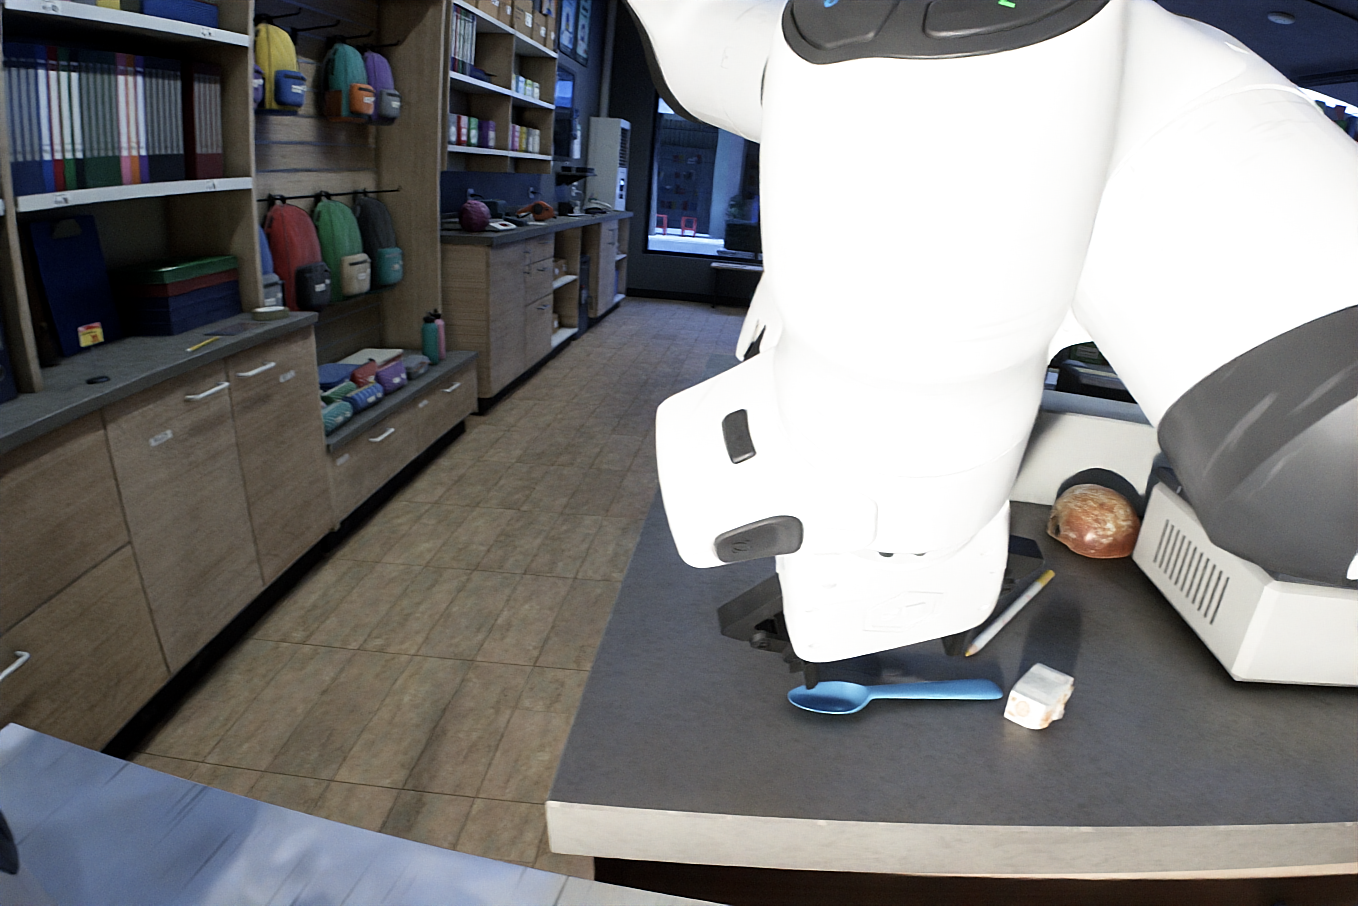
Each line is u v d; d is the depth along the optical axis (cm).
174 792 41.2
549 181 573.2
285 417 196.0
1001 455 24.0
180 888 35.6
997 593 36.9
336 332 291.8
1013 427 23.3
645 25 45.9
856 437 22.8
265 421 186.2
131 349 153.0
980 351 19.0
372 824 146.1
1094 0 13.1
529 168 486.2
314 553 230.6
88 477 123.6
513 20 370.5
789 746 48.1
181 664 158.7
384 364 300.4
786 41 15.1
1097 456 91.1
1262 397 16.1
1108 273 19.8
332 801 149.1
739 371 27.7
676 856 43.2
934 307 17.6
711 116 48.6
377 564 238.1
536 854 148.1
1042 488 92.6
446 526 268.4
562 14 517.9
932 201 15.2
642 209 751.3
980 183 14.9
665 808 41.9
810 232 17.1
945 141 14.2
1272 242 16.0
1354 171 15.9
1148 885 50.8
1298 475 16.0
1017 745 51.1
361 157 283.7
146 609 145.1
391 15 268.4
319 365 282.4
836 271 17.5
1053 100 13.7
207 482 164.0
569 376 470.9
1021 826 44.3
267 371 183.8
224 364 164.4
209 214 182.3
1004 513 31.2
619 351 548.1
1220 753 52.9
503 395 416.2
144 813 39.2
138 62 132.0
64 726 120.4
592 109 663.7
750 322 59.4
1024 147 14.4
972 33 13.0
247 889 36.7
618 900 41.5
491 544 260.9
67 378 129.7
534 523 279.7
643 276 783.7
